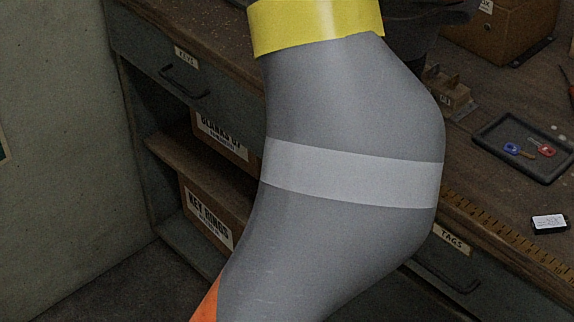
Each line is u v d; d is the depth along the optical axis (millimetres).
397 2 739
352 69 564
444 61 1419
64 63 1815
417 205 577
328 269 567
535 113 1311
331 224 561
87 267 2209
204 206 2116
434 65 1308
